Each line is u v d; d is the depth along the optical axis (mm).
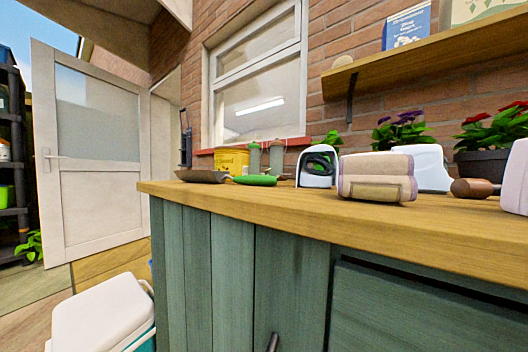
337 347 133
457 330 91
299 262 152
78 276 1020
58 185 1102
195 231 262
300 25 727
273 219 144
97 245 1311
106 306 510
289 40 763
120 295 560
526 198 102
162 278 360
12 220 1212
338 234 111
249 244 191
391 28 404
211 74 1142
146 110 1629
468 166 318
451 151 413
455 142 409
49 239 1070
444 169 219
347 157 168
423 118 444
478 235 73
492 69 367
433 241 82
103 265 1155
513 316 82
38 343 607
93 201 1289
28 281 948
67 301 521
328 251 136
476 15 317
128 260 1237
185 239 284
